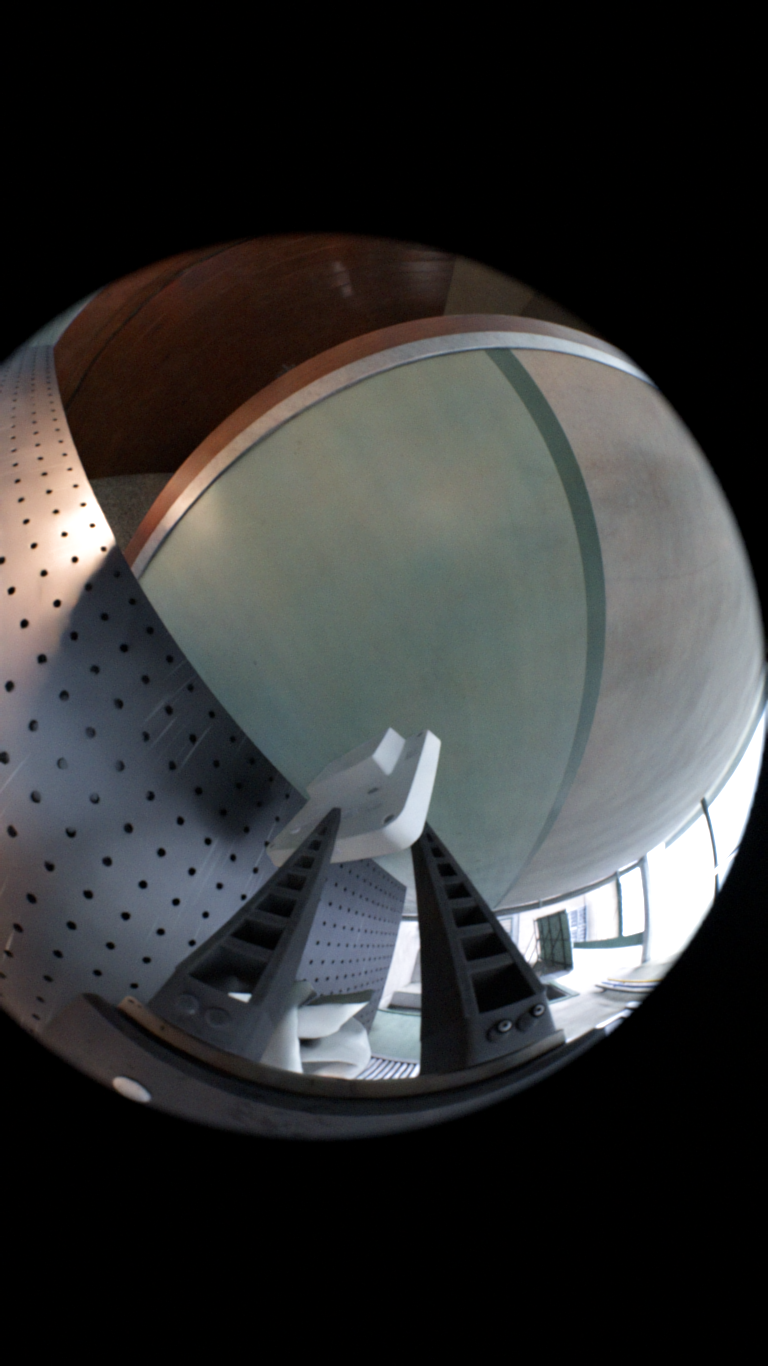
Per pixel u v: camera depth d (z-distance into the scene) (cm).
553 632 15.7
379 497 14.9
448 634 19.8
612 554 8.6
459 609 18.2
